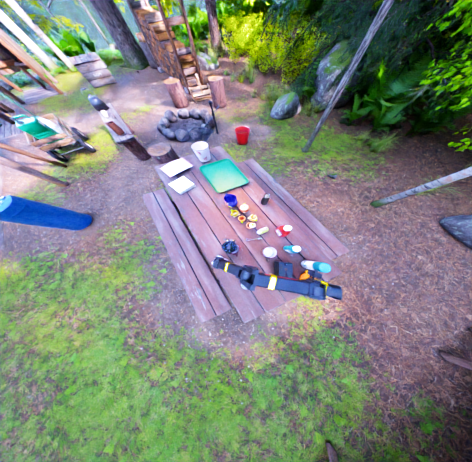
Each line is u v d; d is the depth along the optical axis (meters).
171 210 1.332
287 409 1.041
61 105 3.052
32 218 1.299
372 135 2.163
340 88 1.343
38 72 2.883
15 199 1.201
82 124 2.716
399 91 2.002
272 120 2.550
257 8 4.324
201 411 1.054
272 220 0.911
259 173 1.487
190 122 2.609
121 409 1.073
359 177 1.929
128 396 1.102
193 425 1.025
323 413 1.028
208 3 3.099
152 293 1.407
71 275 1.510
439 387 1.062
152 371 1.158
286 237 0.859
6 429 1.051
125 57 3.550
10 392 1.136
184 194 1.025
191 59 2.604
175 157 1.870
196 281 1.057
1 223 1.824
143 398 1.094
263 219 0.916
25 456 0.993
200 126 2.547
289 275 0.668
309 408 1.039
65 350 1.238
